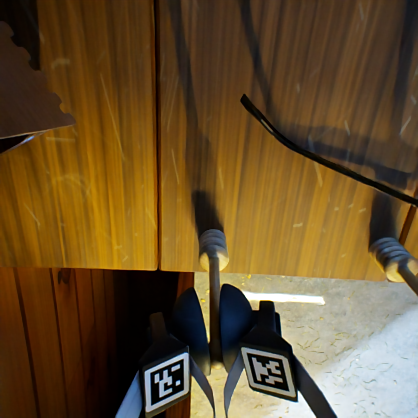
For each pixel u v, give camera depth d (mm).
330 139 237
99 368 879
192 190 253
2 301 416
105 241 271
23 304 466
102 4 207
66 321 625
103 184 252
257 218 262
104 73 221
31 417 520
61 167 247
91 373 811
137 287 1217
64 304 610
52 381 584
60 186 252
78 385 722
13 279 436
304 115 231
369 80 222
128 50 216
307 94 225
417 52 216
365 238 268
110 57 217
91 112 231
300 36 212
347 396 1419
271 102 227
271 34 212
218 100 227
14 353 454
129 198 256
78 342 701
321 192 253
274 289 1216
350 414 1458
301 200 256
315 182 250
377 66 219
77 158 244
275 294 1225
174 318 174
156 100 232
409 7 207
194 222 264
